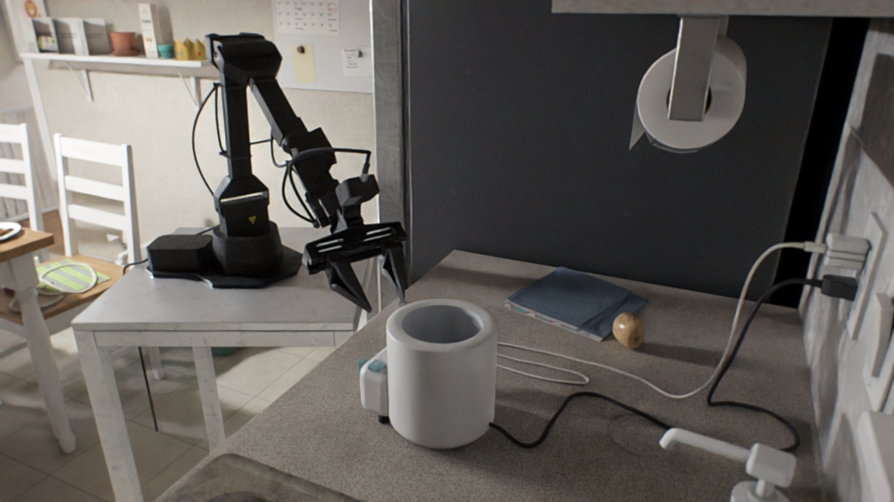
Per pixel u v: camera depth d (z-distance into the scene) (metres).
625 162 1.061
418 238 1.295
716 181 1.010
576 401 0.777
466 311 0.722
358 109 2.366
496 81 1.108
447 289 1.079
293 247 1.352
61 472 1.957
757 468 0.361
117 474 1.158
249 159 1.165
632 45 0.993
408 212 1.297
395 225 0.906
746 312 1.001
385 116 1.228
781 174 0.966
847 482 0.569
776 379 0.823
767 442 0.705
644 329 0.880
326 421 0.739
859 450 0.551
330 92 2.393
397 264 0.862
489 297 1.050
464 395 0.657
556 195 1.134
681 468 0.666
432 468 0.665
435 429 0.669
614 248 1.123
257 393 2.356
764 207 0.993
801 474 0.657
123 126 2.945
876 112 0.716
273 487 0.635
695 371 0.841
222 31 2.509
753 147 0.970
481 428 0.690
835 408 0.661
